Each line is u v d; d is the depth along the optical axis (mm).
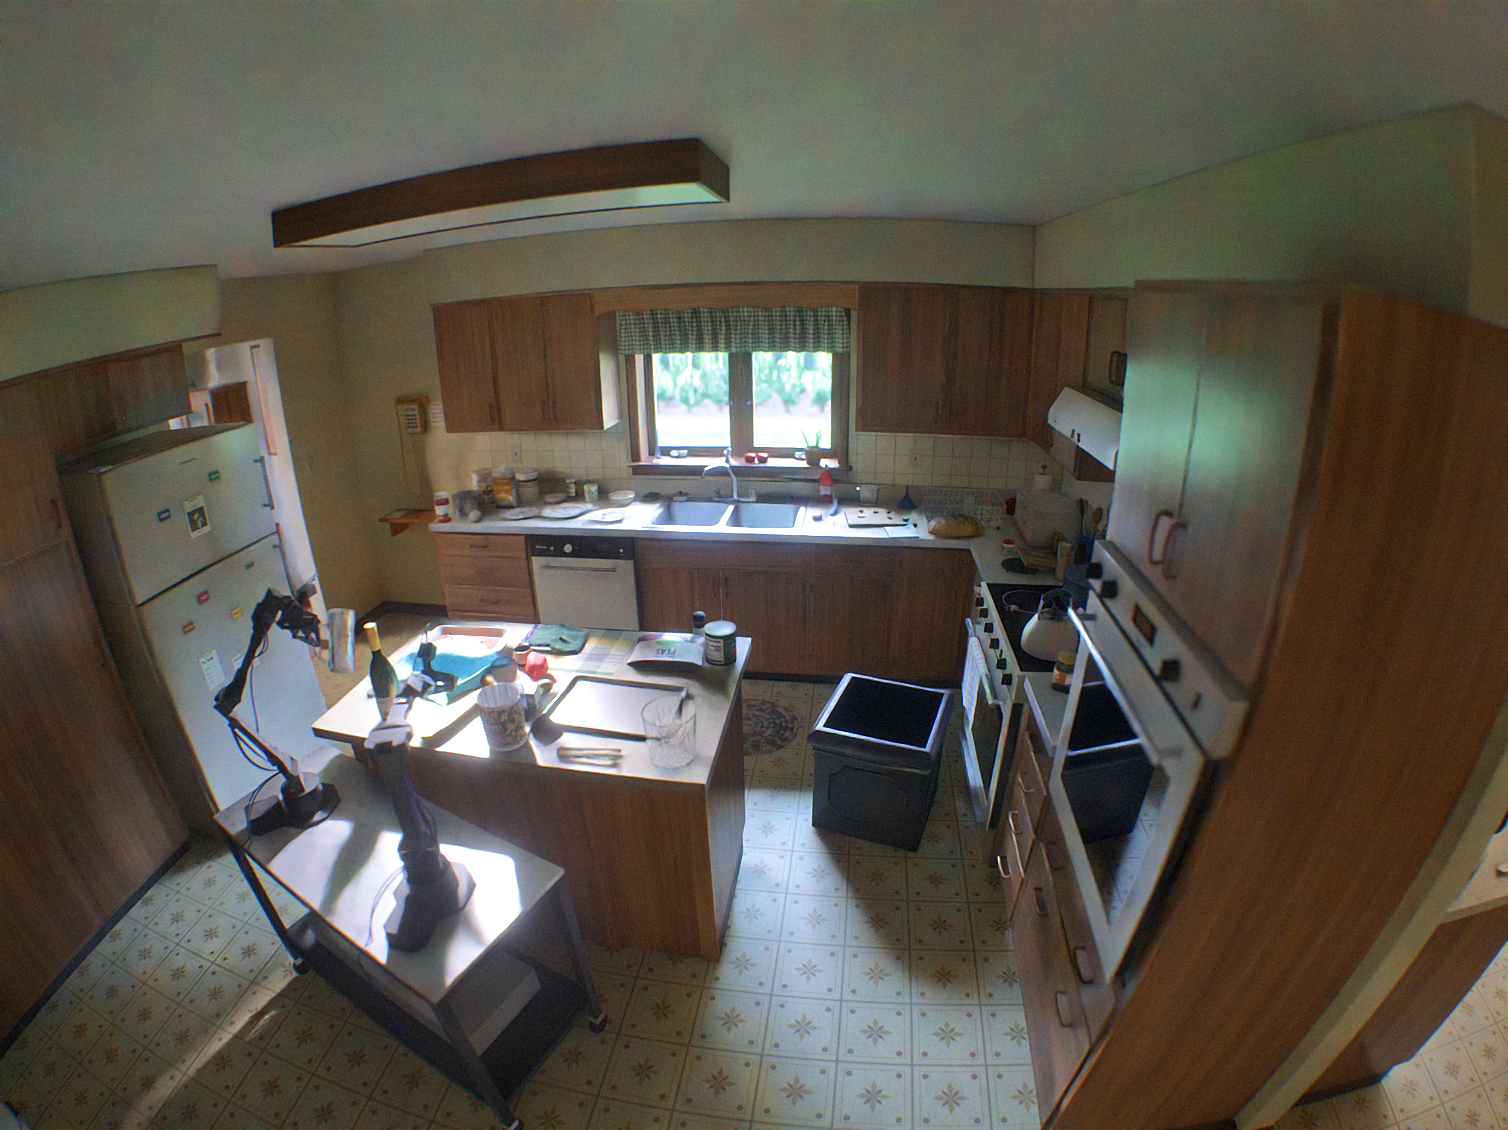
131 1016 1532
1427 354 642
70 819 1706
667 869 2009
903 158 1668
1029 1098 1596
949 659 3591
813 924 2297
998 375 3302
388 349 3996
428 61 779
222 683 2406
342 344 4021
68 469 1944
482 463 4193
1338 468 722
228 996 1748
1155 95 905
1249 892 989
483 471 4052
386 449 4258
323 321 3835
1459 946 1040
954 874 2490
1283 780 898
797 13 735
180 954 1853
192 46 509
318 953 1799
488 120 1136
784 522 3922
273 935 2047
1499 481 673
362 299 3891
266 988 1823
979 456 3772
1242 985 1086
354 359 4050
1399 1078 1265
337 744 3217
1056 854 1712
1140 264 1796
